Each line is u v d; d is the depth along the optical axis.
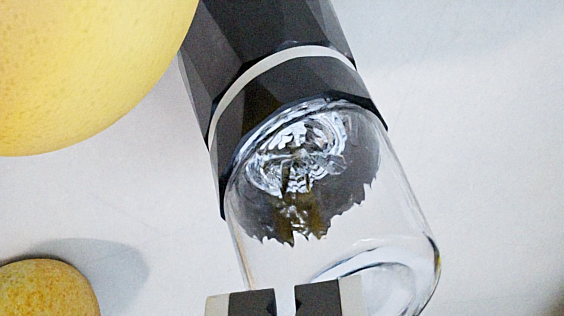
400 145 0.336
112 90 0.143
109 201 0.292
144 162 0.285
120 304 0.338
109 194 0.290
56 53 0.129
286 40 0.212
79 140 0.154
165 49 0.151
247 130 0.201
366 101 0.209
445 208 0.384
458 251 0.418
